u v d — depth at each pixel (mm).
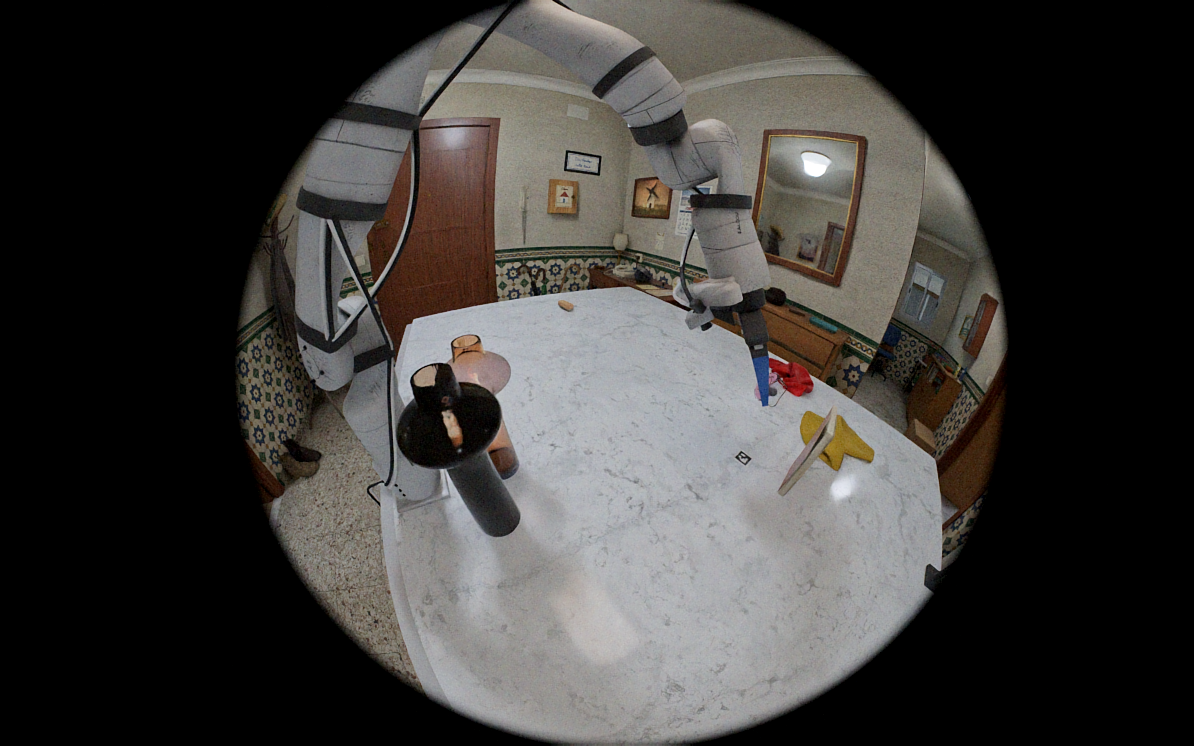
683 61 835
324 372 149
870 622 140
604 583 269
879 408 2083
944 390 1221
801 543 310
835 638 145
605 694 130
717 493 414
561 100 1319
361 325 189
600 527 347
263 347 584
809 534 323
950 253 1424
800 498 394
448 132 1059
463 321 953
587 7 381
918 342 2279
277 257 502
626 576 281
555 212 1839
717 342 1005
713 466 470
